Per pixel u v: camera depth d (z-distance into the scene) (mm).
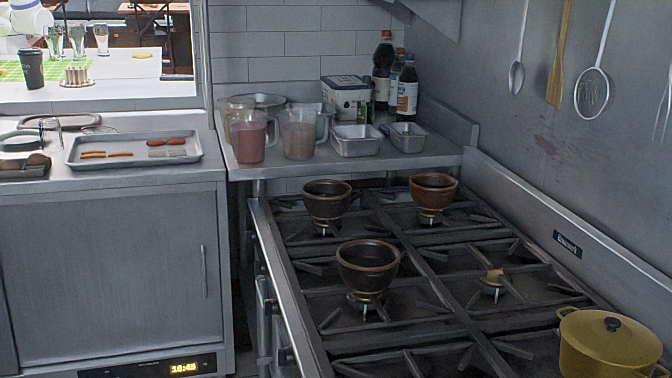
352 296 1407
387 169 1996
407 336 1231
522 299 1367
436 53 2323
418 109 2457
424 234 1796
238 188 2586
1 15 3634
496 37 1884
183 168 1865
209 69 2167
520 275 1585
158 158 1860
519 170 1811
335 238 1633
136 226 1923
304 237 1761
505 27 1829
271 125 2319
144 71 3351
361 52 2618
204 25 2111
